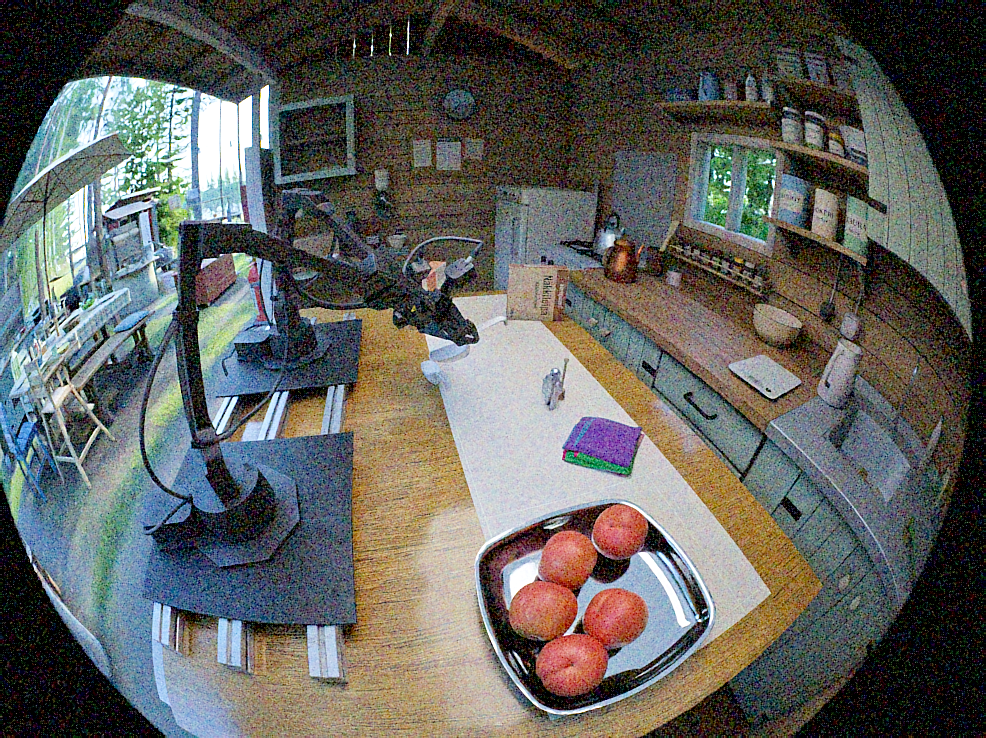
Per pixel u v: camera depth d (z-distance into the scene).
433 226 2.492
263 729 0.175
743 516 0.496
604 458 0.633
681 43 1.075
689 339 0.976
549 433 0.731
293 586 0.368
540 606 0.332
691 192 1.395
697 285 1.472
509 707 0.275
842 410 0.619
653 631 0.341
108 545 0.848
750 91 0.773
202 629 0.290
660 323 1.073
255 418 0.740
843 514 0.379
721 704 0.522
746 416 0.695
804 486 0.520
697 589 0.362
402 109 2.026
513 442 0.708
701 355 0.888
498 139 2.293
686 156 1.363
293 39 1.368
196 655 0.242
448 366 0.964
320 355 0.897
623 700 0.263
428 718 0.258
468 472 0.636
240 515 0.390
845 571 0.322
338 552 0.428
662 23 1.116
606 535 0.434
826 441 0.534
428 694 0.290
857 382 0.694
